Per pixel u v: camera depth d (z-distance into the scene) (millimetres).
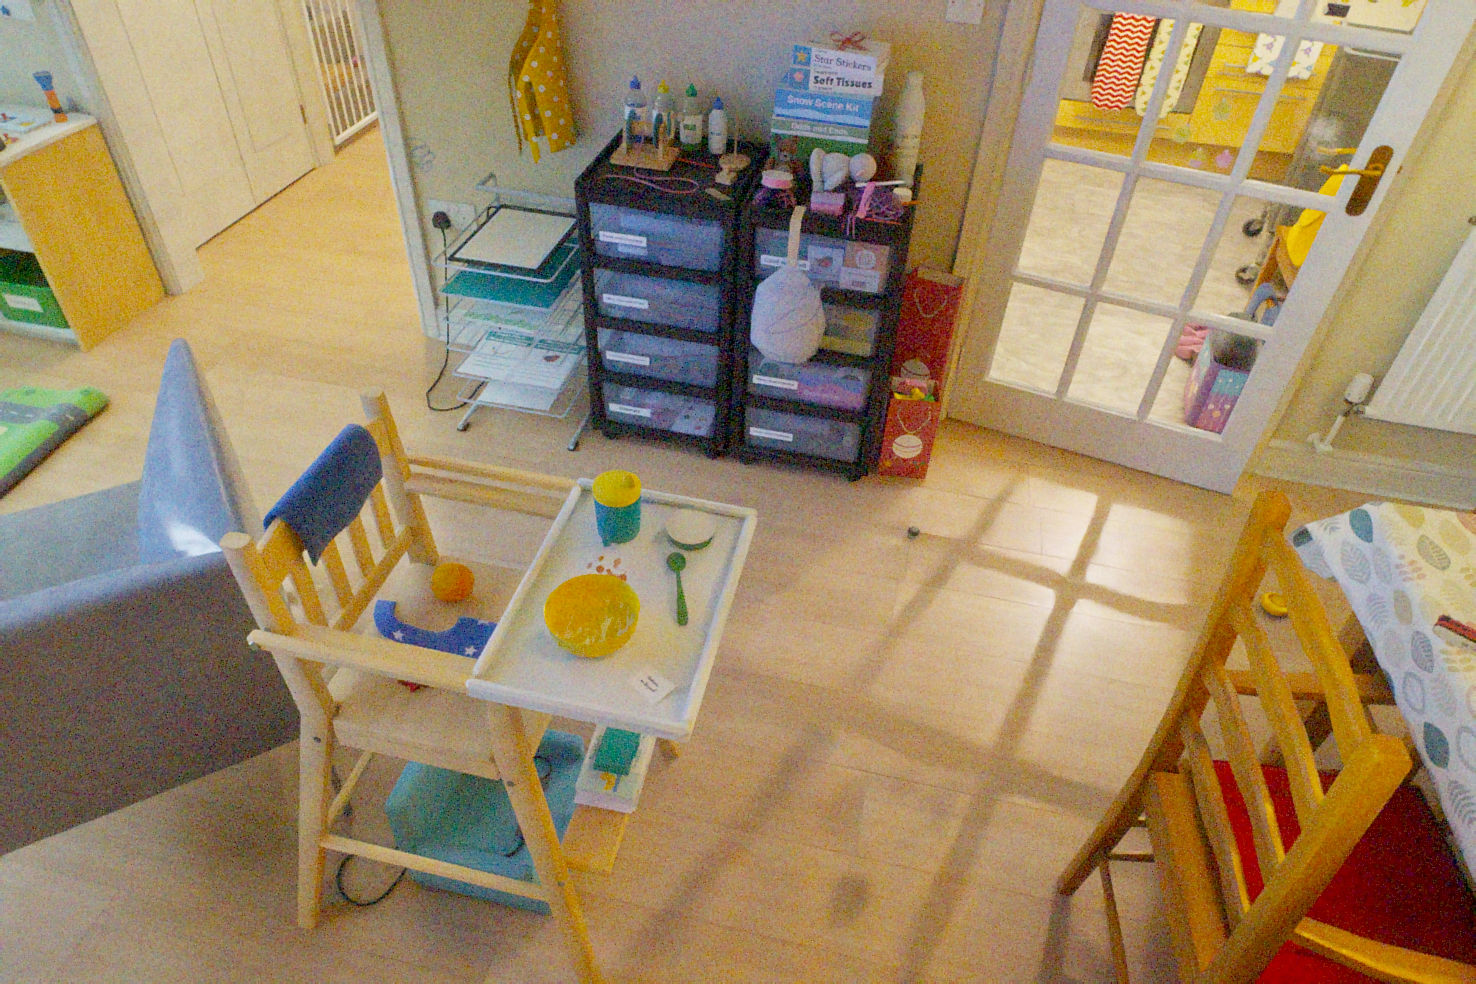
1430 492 2736
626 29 2406
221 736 1536
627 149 2377
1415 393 2491
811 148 2282
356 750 1965
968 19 2215
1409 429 2642
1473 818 1174
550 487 1484
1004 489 2704
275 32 3740
